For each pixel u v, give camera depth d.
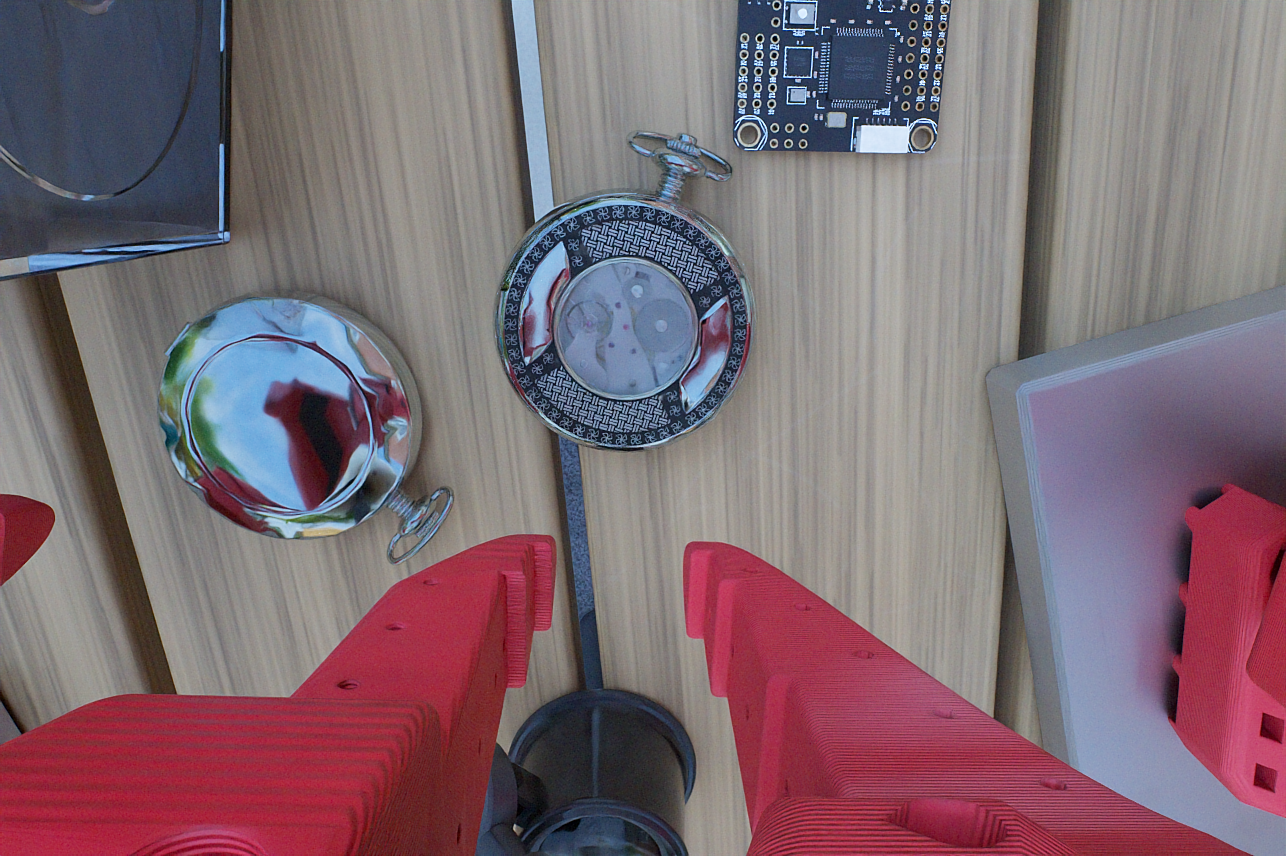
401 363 0.147
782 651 0.071
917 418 0.161
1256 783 0.151
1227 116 0.146
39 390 0.153
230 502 0.149
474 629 0.073
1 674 0.171
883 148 0.140
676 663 0.175
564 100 0.141
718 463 0.162
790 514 0.166
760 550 0.168
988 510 0.167
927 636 0.176
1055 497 0.149
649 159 0.145
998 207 0.149
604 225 0.136
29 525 0.105
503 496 0.163
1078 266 0.153
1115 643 0.159
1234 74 0.144
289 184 0.144
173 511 0.162
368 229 0.147
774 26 0.136
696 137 0.144
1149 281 0.154
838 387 0.158
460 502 0.163
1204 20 0.141
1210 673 0.150
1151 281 0.154
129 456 0.158
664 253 0.138
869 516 0.167
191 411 0.143
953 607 0.174
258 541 0.164
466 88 0.141
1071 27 0.142
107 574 0.166
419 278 0.150
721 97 0.142
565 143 0.144
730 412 0.159
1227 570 0.142
